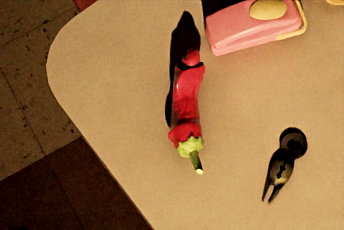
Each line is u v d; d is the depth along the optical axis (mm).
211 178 698
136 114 725
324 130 707
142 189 699
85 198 1452
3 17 1607
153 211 690
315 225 675
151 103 728
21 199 1460
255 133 710
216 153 706
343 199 682
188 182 698
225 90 728
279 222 679
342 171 691
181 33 753
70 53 753
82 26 763
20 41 1583
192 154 676
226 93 727
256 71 733
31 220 1444
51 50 756
